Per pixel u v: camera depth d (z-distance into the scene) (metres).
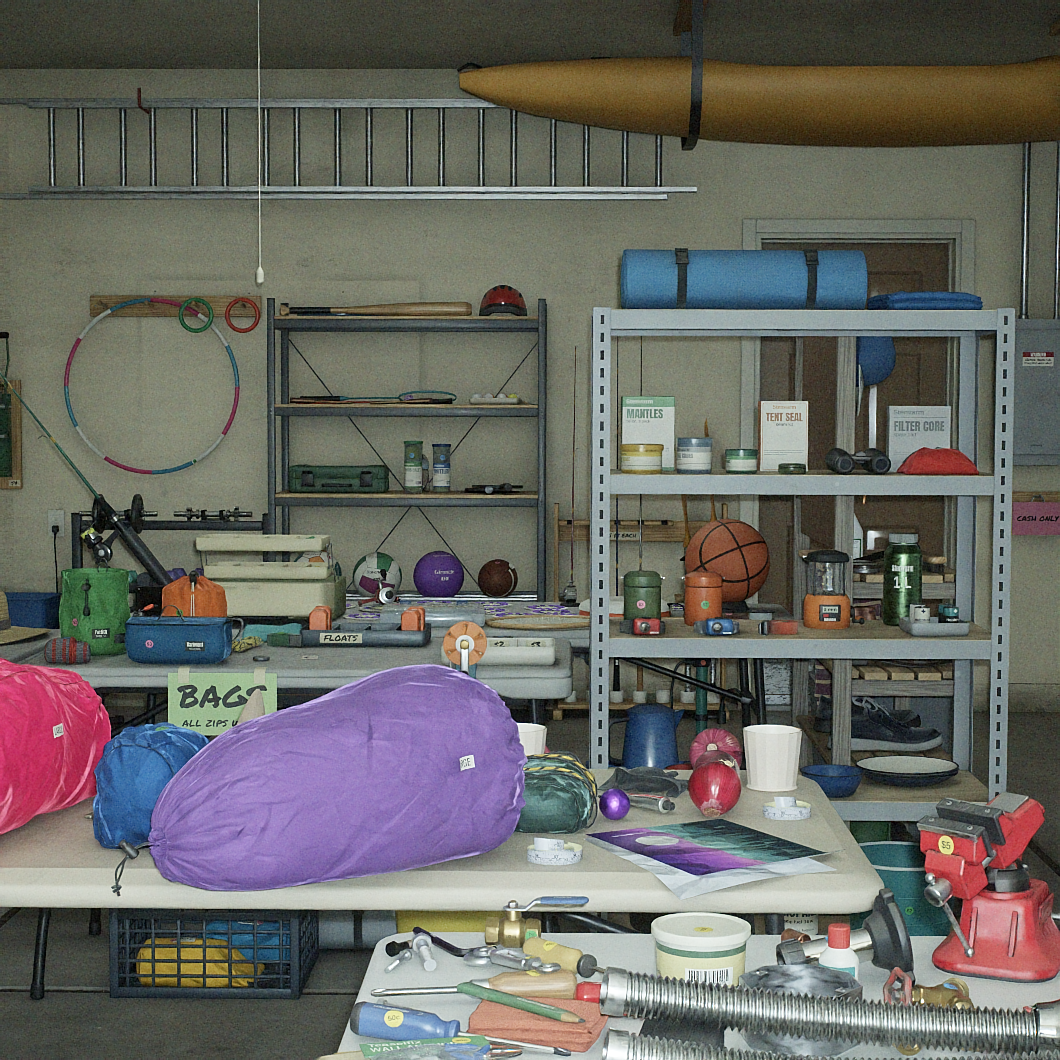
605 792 2.704
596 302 8.481
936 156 8.413
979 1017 1.651
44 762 2.595
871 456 4.324
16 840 2.567
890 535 4.538
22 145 8.486
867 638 4.280
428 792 2.360
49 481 8.576
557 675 4.255
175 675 4.263
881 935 1.919
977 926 1.983
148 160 8.480
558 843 2.455
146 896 2.378
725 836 2.599
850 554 4.819
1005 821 1.946
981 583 8.525
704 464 4.311
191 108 8.336
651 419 4.517
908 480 4.239
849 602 4.484
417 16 7.303
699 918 1.949
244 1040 4.073
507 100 7.026
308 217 8.482
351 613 5.424
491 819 2.424
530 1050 1.733
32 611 8.298
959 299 4.274
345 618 5.283
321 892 2.374
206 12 7.242
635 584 4.503
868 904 2.376
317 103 8.287
